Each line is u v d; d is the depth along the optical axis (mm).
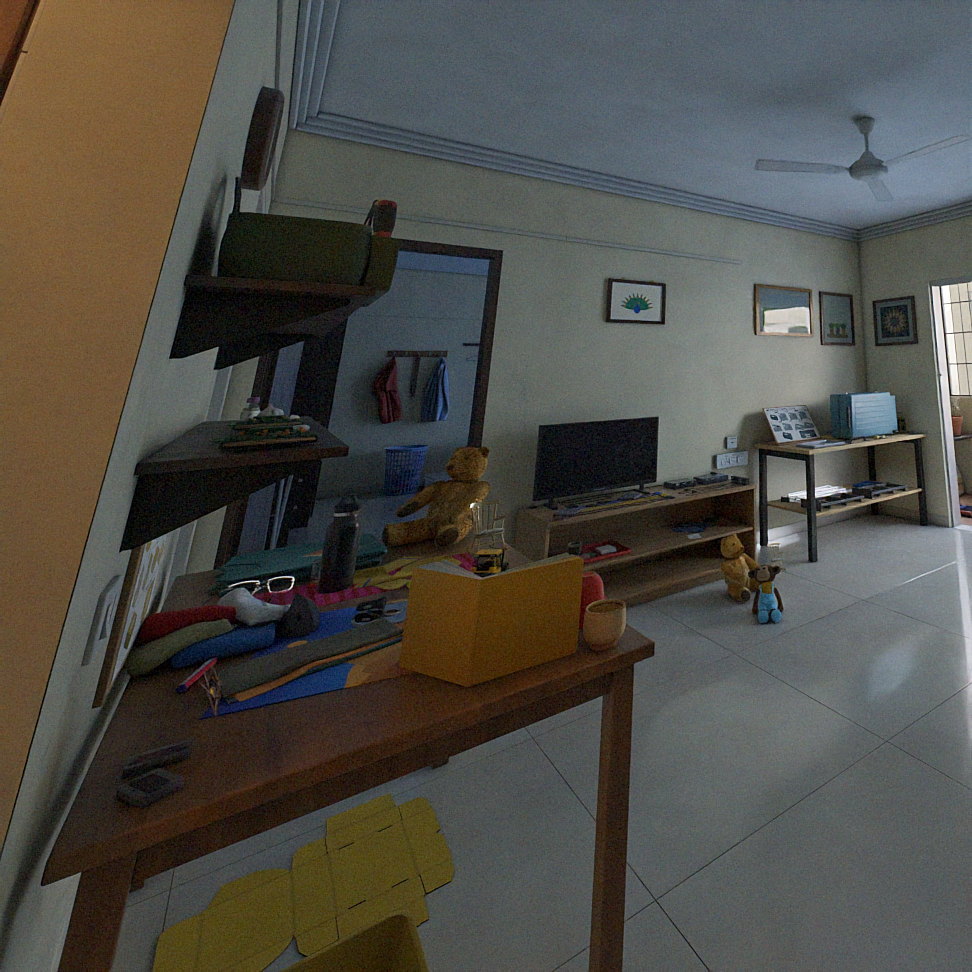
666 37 2267
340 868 1417
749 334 4418
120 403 651
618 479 3357
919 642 2537
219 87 816
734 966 1167
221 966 1184
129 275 677
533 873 1395
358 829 1539
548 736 1927
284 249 975
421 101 2743
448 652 997
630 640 1126
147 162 707
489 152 3322
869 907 1290
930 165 3760
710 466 3947
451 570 1061
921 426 4692
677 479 3635
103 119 690
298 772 768
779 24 2199
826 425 4747
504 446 3131
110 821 684
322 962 1079
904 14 2155
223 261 929
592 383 3527
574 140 3236
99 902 661
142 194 698
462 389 6969
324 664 1036
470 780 1723
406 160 3113
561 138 3205
